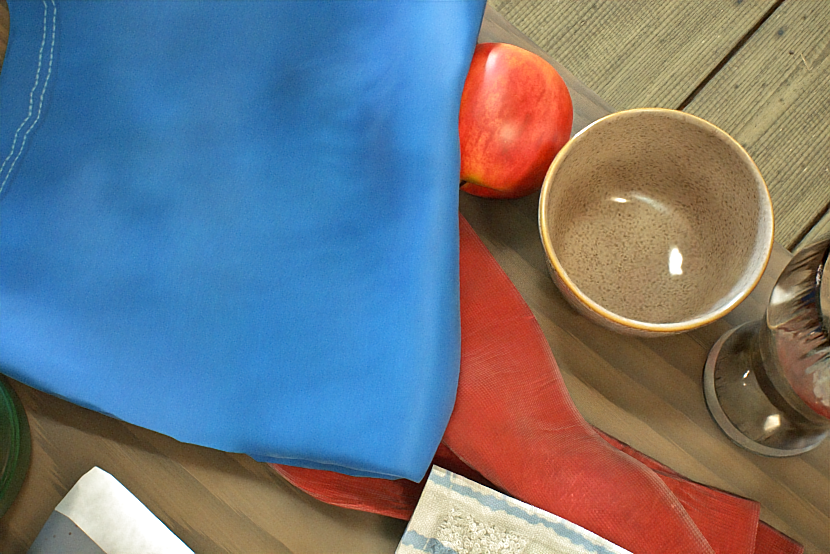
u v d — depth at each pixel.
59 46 0.554
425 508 0.466
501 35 0.562
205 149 0.533
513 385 0.493
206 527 0.496
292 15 0.553
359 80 0.516
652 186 0.521
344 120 0.512
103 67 0.547
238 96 0.544
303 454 0.469
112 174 0.528
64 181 0.526
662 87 1.510
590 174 0.508
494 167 0.481
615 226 0.525
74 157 0.530
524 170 0.485
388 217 0.487
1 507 0.484
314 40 0.542
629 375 0.515
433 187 0.468
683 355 0.517
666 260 0.520
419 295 0.461
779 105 1.502
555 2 1.544
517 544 0.465
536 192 0.539
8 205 0.528
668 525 0.461
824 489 0.501
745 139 1.489
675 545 0.458
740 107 1.501
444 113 0.470
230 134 0.537
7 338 0.496
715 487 0.501
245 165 0.528
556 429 0.495
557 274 0.458
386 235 0.485
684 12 1.541
